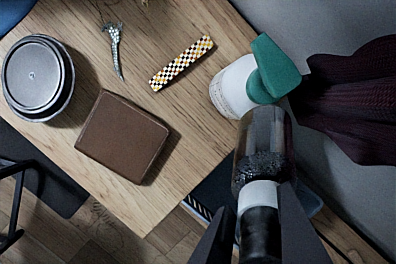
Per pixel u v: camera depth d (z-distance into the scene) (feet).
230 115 1.275
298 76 0.835
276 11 1.148
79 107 1.487
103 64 1.427
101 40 1.401
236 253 3.269
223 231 0.438
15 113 1.448
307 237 0.303
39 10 1.390
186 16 1.352
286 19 1.139
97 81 1.449
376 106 0.659
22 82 1.387
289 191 0.421
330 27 0.995
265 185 0.487
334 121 1.012
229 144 1.483
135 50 1.402
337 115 0.964
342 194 2.599
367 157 0.951
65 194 4.764
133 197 1.592
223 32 1.359
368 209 2.395
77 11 1.379
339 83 0.944
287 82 0.841
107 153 1.480
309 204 2.791
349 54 1.030
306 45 1.173
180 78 1.419
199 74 1.409
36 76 1.365
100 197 1.605
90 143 1.473
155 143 1.450
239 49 1.372
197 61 1.395
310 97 1.011
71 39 1.410
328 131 1.032
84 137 1.468
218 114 1.449
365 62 0.780
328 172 2.354
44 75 1.353
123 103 1.411
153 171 1.546
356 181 2.038
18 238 4.799
